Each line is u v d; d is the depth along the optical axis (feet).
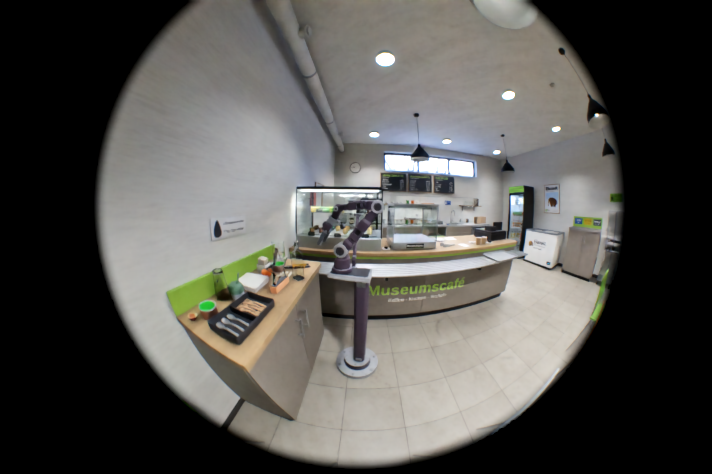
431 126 8.952
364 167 13.135
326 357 3.093
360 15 2.185
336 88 5.864
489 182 12.788
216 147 1.874
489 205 12.802
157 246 0.763
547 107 2.875
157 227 0.804
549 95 2.149
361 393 1.868
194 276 1.336
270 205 3.906
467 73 3.770
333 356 3.165
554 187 5.847
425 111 7.316
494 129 7.280
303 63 3.456
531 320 2.381
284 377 1.241
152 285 0.510
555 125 3.488
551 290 3.080
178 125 0.977
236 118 2.213
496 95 4.292
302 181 6.241
